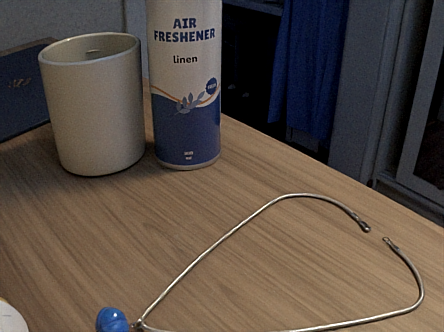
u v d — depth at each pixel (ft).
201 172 1.151
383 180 6.183
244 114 8.204
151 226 0.973
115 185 1.087
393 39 4.887
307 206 1.063
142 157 1.196
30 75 1.657
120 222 0.978
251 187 1.110
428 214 5.995
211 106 1.081
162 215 1.005
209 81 1.034
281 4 6.695
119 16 2.477
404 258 0.931
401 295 0.857
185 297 0.823
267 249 0.939
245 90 8.706
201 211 1.025
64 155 1.076
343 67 5.373
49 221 0.965
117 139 1.065
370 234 0.997
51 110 1.005
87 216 0.987
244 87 8.680
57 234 0.932
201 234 0.963
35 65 1.755
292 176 1.160
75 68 0.909
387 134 5.857
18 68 1.732
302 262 0.915
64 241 0.917
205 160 1.160
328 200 1.080
